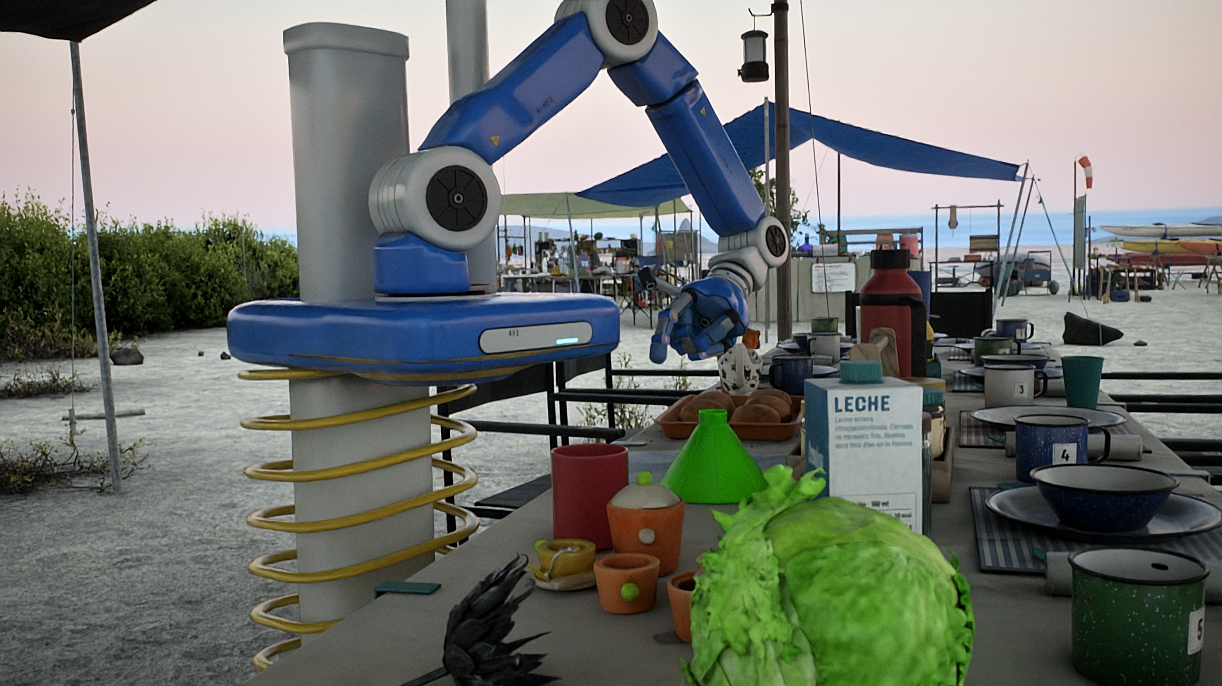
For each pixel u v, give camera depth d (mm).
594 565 919
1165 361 9224
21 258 14034
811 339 2839
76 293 14202
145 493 4859
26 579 3548
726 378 2108
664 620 893
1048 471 1195
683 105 1326
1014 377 1957
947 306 4046
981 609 904
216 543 3964
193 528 4196
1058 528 1058
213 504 4606
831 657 552
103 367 4852
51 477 5272
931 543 628
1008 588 957
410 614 924
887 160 14715
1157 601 712
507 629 776
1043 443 1346
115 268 15091
